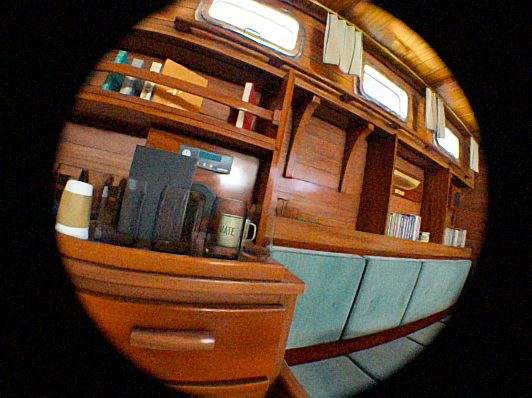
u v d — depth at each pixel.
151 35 0.583
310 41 0.803
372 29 0.816
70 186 0.260
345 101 0.873
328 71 0.838
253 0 0.676
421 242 1.041
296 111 0.949
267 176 0.653
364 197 1.095
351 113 0.900
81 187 0.270
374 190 1.039
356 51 0.763
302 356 0.774
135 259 0.256
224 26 0.609
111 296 0.249
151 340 0.234
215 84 0.809
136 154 0.417
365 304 0.815
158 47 0.651
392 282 0.863
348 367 0.655
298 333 0.698
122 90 0.549
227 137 0.606
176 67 0.622
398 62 0.973
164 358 0.265
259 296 0.348
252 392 0.320
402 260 0.888
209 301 0.314
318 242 0.758
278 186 0.924
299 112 0.913
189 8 0.604
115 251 0.246
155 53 0.688
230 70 0.754
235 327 0.310
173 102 0.631
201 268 0.291
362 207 1.093
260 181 0.714
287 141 0.942
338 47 0.717
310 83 0.800
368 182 1.090
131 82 0.558
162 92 0.602
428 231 1.280
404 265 0.884
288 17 0.736
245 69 0.744
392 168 0.958
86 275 0.227
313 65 0.807
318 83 0.816
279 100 0.711
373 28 0.808
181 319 0.278
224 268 0.304
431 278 1.015
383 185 0.991
